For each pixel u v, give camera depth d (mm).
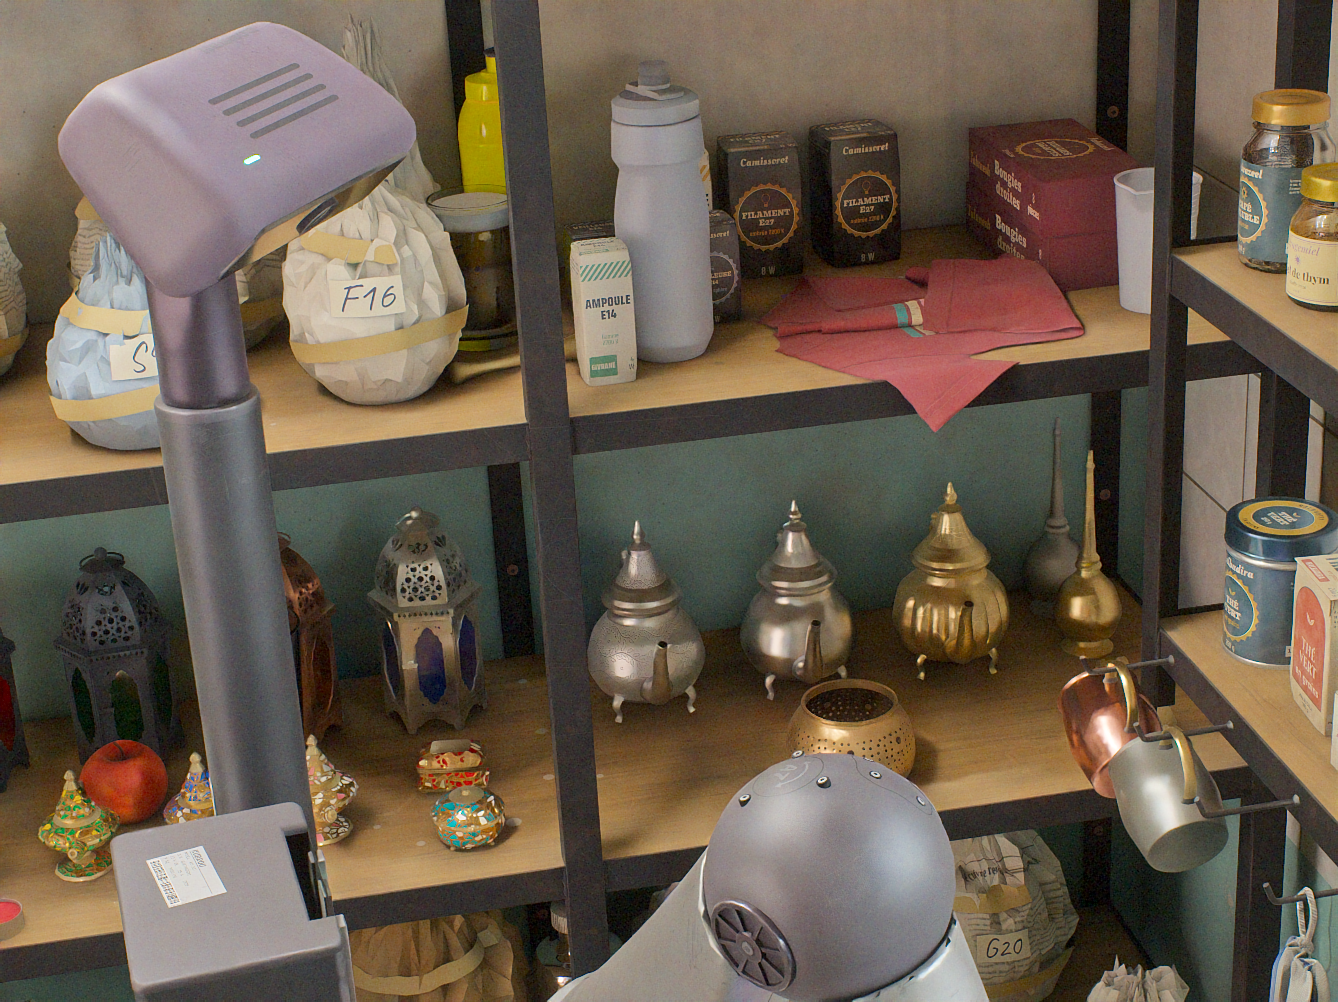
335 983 1054
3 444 1746
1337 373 1437
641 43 2034
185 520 1171
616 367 1790
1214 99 2041
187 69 1069
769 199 1997
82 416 1687
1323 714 1627
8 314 1849
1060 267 1934
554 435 1721
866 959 885
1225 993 2278
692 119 1771
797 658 2080
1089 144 2007
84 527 2103
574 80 2035
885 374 1769
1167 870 1684
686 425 1741
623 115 1763
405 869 1880
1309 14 1708
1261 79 1940
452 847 1902
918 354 1813
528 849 1898
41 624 2130
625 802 1960
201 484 1159
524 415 1743
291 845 1178
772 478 2213
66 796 1877
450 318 1753
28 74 1947
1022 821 1929
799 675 2075
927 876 892
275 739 1220
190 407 1147
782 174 1990
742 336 1883
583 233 1884
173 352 1138
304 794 1247
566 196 2073
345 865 1891
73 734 2127
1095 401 2241
